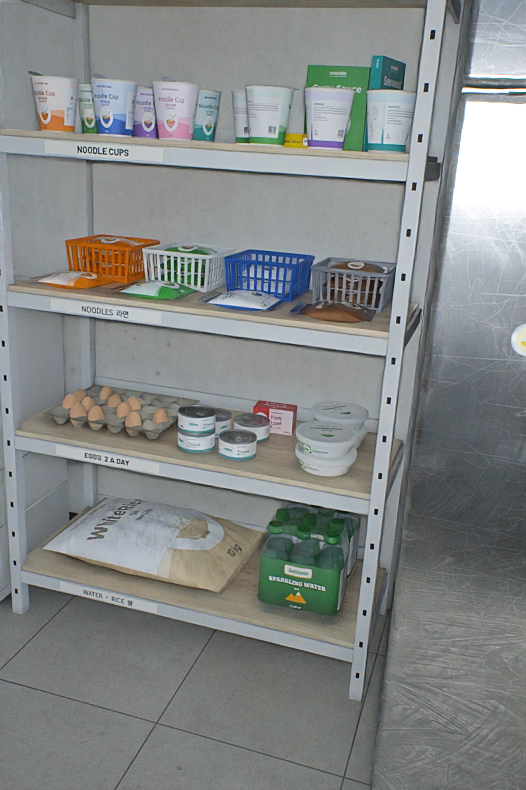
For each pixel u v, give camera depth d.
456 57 1.563
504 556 1.121
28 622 1.878
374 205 1.731
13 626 1.860
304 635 1.675
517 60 0.931
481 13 0.928
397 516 1.901
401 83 1.548
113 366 2.064
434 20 1.244
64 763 1.466
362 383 1.863
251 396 1.964
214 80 1.759
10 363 1.696
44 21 1.842
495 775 1.234
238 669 1.753
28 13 1.848
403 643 1.215
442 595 1.170
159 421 1.767
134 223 1.923
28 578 1.865
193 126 1.499
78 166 1.885
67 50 1.845
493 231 0.995
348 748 1.543
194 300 1.606
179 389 2.002
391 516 1.904
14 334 1.694
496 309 1.022
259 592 1.731
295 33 1.677
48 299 1.618
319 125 1.395
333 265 1.651
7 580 1.932
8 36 1.880
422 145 1.303
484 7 0.926
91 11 1.800
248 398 1.968
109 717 1.587
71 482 2.221
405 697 1.243
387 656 1.237
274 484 1.582
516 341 1.018
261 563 1.707
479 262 1.011
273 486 1.584
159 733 1.552
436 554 1.153
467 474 1.101
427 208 1.664
